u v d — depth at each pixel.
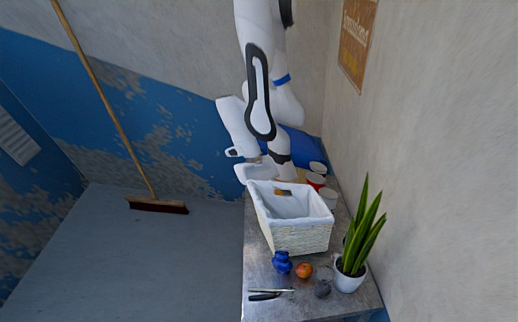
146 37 1.053
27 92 1.058
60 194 1.225
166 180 1.580
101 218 1.327
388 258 0.830
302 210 0.907
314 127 1.650
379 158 0.821
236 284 1.453
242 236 1.718
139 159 1.425
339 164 1.329
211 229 1.630
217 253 1.530
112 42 1.030
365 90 0.880
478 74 0.408
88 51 1.027
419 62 0.559
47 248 1.118
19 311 0.940
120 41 1.036
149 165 1.471
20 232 1.018
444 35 0.475
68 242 1.175
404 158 0.665
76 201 1.318
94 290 1.099
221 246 1.579
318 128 1.666
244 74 1.280
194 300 1.278
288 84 0.826
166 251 1.380
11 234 0.984
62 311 1.000
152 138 1.363
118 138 1.307
